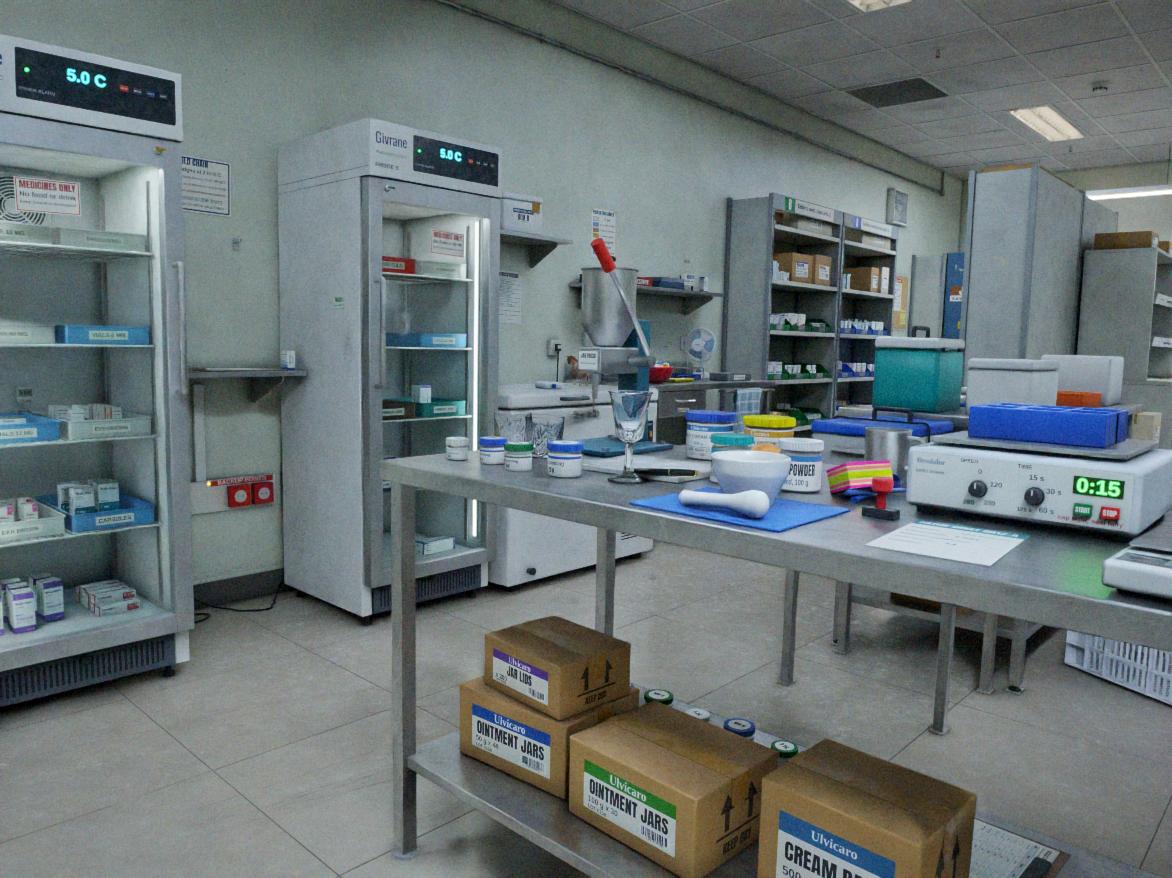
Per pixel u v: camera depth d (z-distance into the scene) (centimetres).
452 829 189.9
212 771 212.2
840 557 104.1
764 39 497.1
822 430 263.2
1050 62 520.7
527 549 370.2
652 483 150.1
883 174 755.5
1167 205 772.8
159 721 238.8
